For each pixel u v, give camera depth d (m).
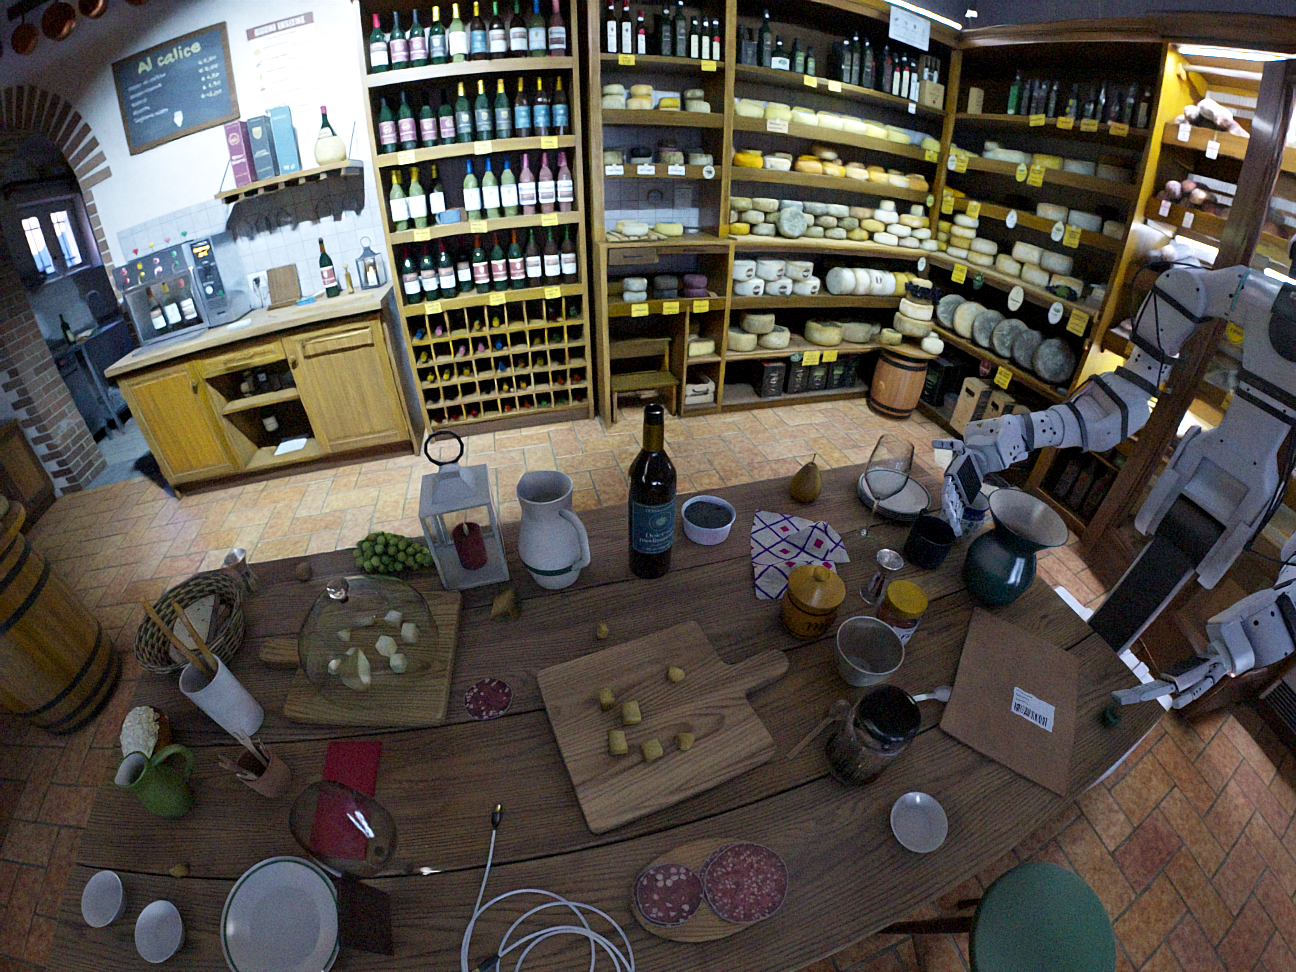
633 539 0.761
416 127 1.851
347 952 0.348
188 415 2.021
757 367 2.957
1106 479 1.747
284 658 0.633
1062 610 0.680
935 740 0.535
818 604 0.635
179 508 2.226
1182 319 0.516
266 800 0.474
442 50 1.579
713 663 0.641
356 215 2.121
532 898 0.418
